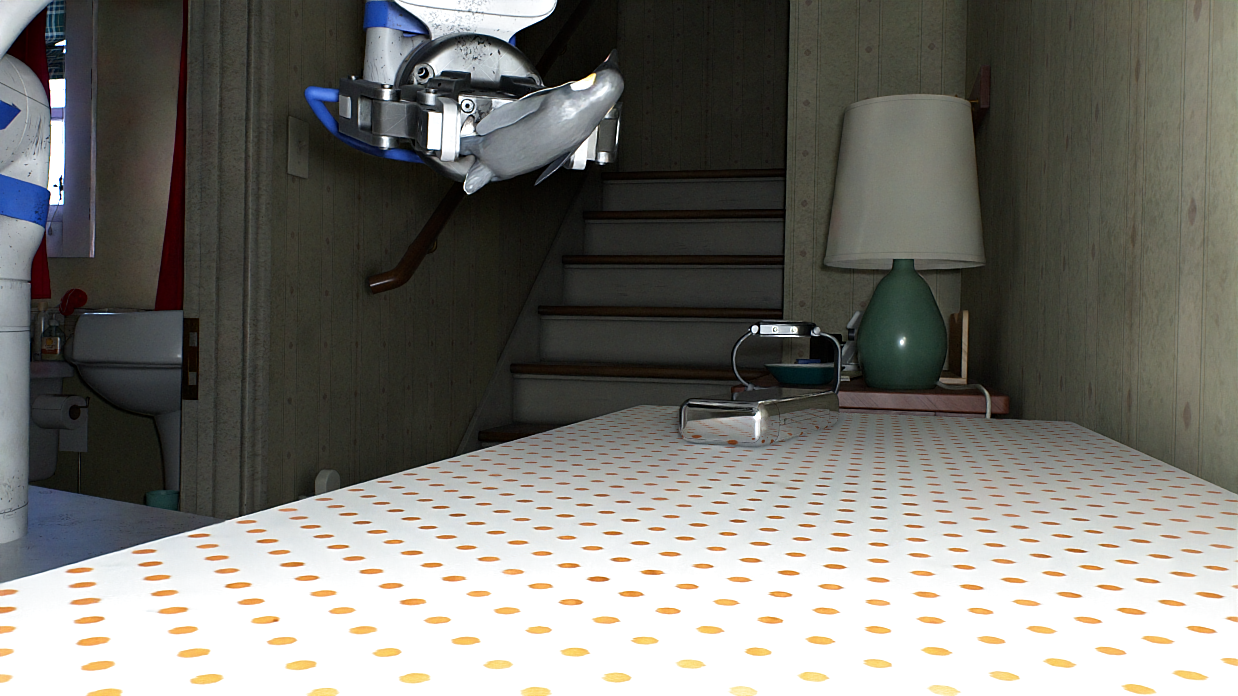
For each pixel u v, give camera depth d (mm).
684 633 203
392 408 2424
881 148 1225
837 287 2183
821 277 2191
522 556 269
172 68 3185
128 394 2146
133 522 728
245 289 1848
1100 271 766
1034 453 540
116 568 247
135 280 3224
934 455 522
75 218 3257
